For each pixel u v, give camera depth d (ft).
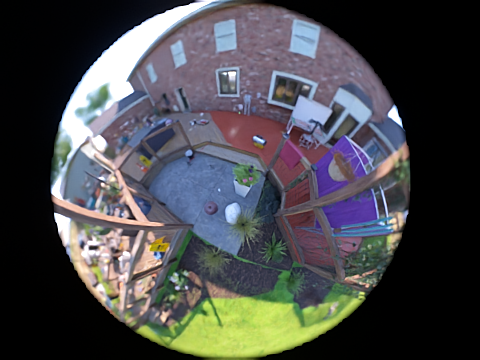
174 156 10.388
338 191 1.620
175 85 11.641
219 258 5.190
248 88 9.804
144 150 8.657
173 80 10.465
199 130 12.128
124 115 11.309
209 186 8.728
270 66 5.686
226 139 10.425
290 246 4.982
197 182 9.021
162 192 8.625
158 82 10.708
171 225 4.168
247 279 4.540
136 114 14.572
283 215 5.320
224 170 9.562
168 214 5.788
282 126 12.053
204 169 9.786
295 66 4.256
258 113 13.099
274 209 6.731
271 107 11.119
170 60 6.110
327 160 3.799
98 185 5.866
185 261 5.400
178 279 3.532
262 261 5.145
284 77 5.939
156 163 9.421
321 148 9.528
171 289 3.569
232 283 4.417
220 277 4.761
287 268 4.491
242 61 6.166
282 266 4.670
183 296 3.417
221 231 6.659
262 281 4.347
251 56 5.185
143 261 3.946
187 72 8.847
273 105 10.652
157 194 8.521
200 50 5.017
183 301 3.077
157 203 6.237
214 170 9.636
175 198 8.232
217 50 5.067
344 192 1.375
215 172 9.500
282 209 5.613
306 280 3.484
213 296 3.704
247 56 5.317
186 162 10.238
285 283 3.629
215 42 3.817
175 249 5.373
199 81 10.480
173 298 2.923
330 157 3.533
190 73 9.050
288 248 5.303
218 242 6.213
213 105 14.799
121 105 9.455
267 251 5.520
